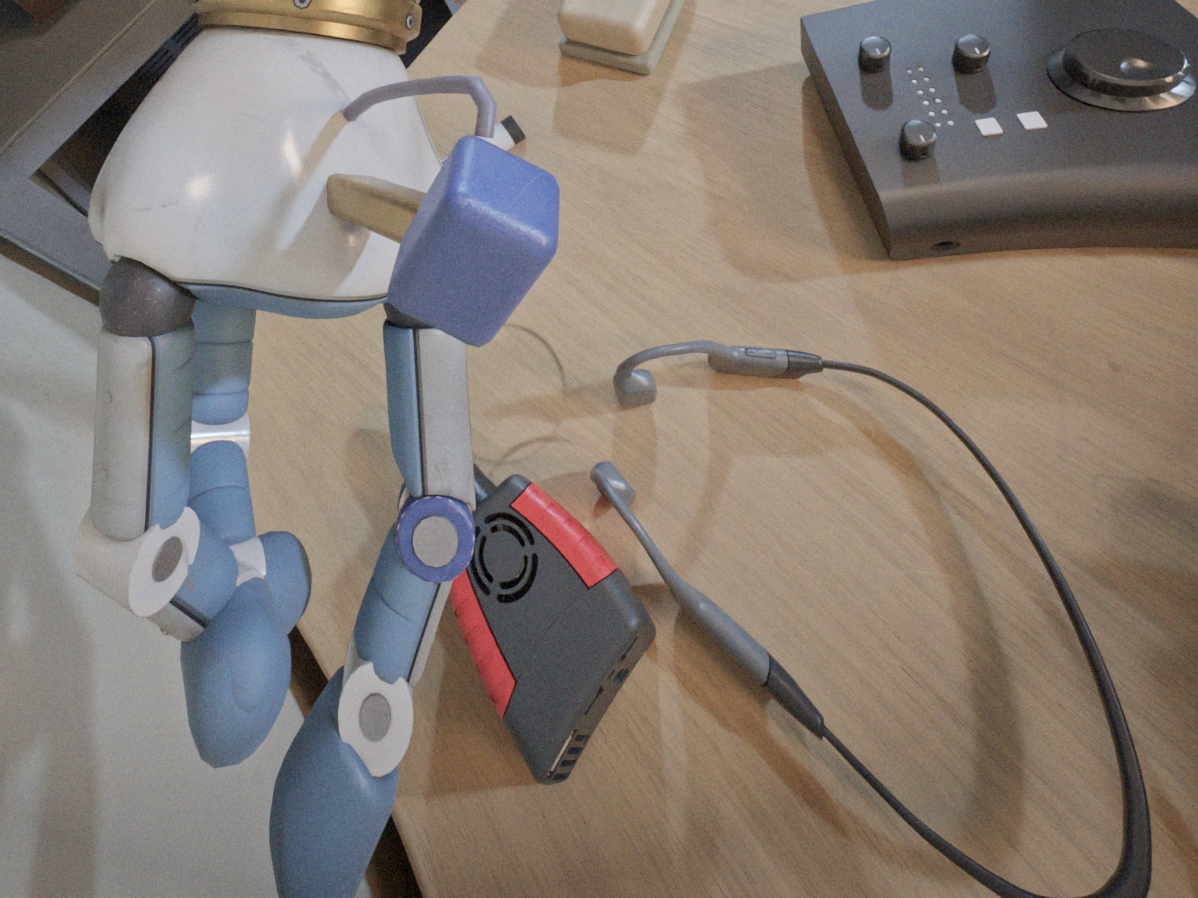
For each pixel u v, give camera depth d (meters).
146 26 0.572
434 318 0.120
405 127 0.185
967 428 0.337
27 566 0.301
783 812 0.305
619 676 0.323
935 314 0.362
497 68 0.532
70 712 0.270
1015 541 0.319
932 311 0.363
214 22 0.188
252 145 0.166
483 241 0.112
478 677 0.344
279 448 0.431
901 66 0.391
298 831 0.174
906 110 0.377
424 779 0.336
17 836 0.238
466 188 0.113
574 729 0.303
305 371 0.452
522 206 0.114
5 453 0.350
